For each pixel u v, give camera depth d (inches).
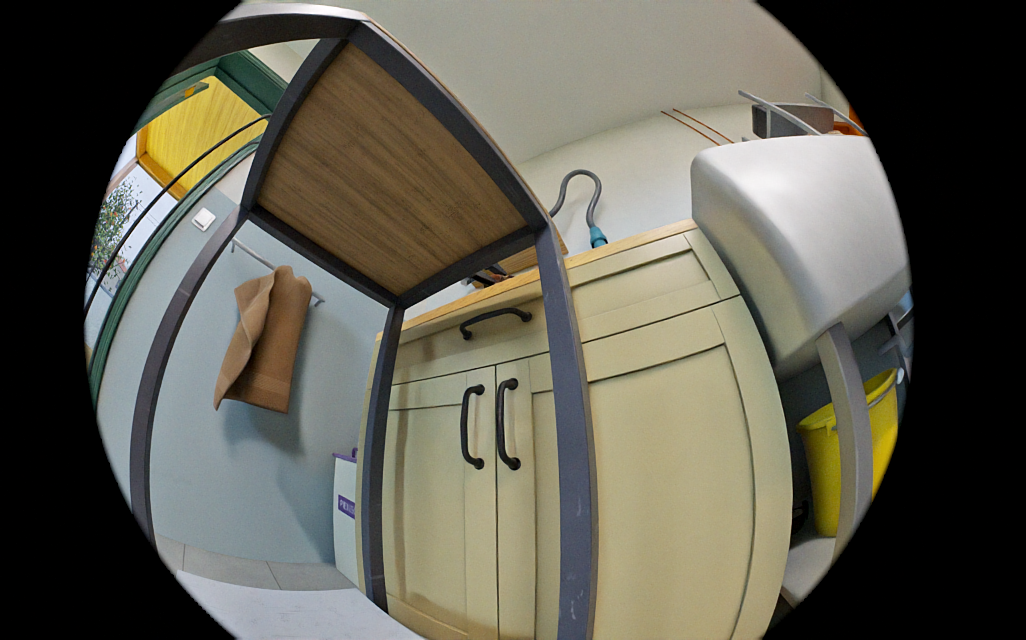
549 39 33.32
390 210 14.16
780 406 6.31
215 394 13.62
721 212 9.58
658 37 24.78
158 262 9.06
